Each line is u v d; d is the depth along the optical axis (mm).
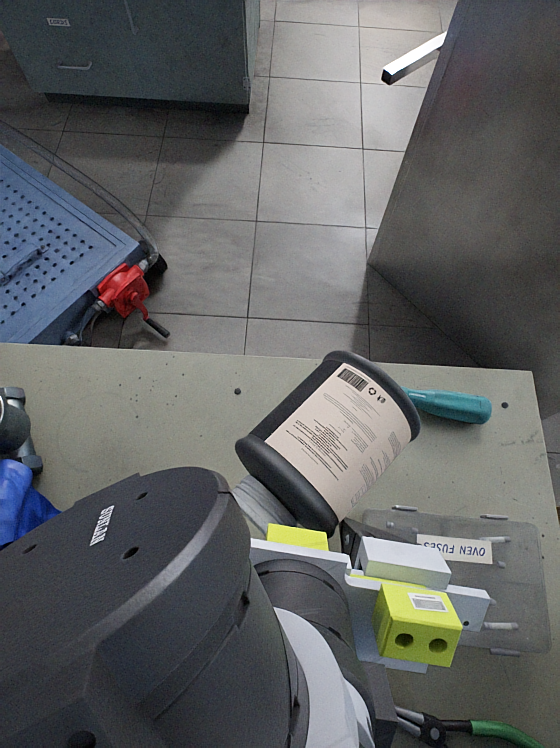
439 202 1094
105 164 1642
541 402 1263
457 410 455
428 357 1390
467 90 858
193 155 1675
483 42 781
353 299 1459
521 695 385
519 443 472
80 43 1476
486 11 746
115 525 84
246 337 1391
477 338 1309
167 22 1403
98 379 481
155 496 91
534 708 381
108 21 1408
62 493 434
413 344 1405
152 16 1388
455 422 478
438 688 384
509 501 448
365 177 1666
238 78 1568
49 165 1630
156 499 89
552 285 988
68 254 1272
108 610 57
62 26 1427
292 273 1488
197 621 62
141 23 1409
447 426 476
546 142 804
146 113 1752
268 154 1691
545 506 448
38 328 1173
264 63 1896
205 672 64
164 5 1358
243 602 78
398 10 2079
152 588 59
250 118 1763
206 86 1602
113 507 94
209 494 81
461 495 449
